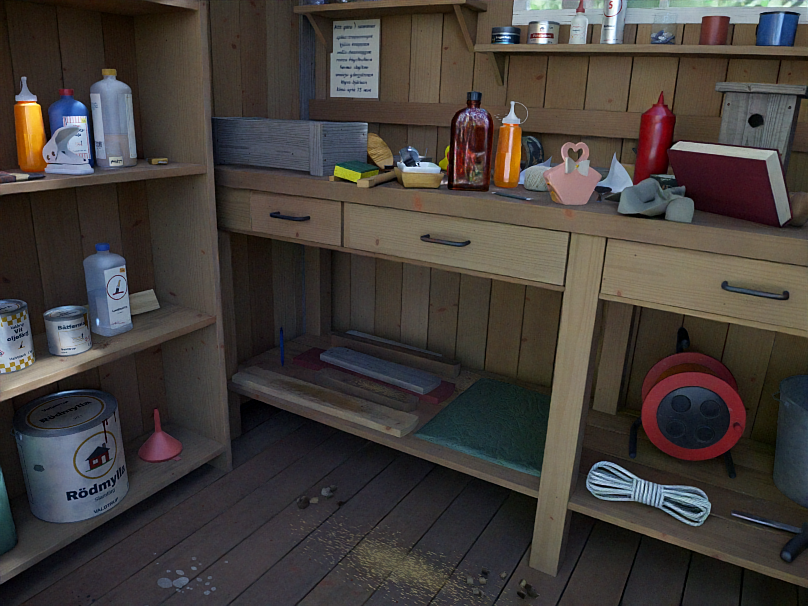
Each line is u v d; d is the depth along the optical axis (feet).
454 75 6.163
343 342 7.065
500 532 5.170
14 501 4.761
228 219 5.473
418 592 4.487
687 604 4.426
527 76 5.796
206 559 4.710
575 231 3.836
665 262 3.670
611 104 5.473
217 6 5.660
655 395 4.804
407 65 6.396
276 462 6.055
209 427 5.798
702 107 5.105
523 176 5.131
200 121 4.836
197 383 5.717
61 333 4.308
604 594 4.517
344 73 6.797
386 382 6.125
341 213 4.825
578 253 3.942
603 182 5.281
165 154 5.144
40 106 4.163
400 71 6.455
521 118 5.777
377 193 4.514
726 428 4.653
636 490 4.328
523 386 6.335
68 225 4.821
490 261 4.265
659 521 4.264
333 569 4.680
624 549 5.006
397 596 4.441
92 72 4.740
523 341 6.532
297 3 6.576
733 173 3.538
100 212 5.049
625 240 3.760
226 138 5.448
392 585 4.545
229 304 6.009
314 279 7.266
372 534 5.092
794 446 4.421
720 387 4.608
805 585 3.732
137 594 4.324
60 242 4.789
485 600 4.429
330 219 4.884
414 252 4.563
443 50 6.153
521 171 5.176
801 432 4.334
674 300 3.699
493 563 4.806
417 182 4.433
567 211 3.829
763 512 4.382
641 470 4.885
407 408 5.675
